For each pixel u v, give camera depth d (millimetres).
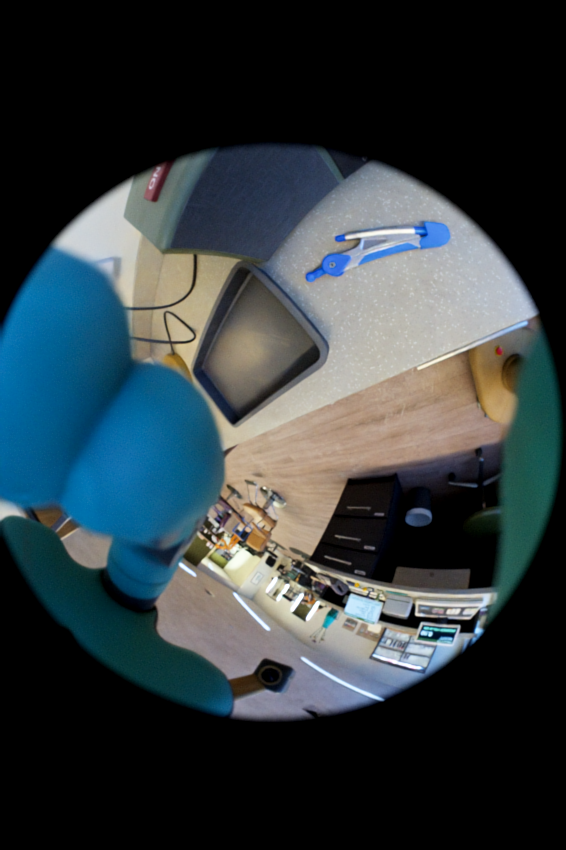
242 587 5391
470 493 682
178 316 277
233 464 3064
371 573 657
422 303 88
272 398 226
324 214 74
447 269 53
